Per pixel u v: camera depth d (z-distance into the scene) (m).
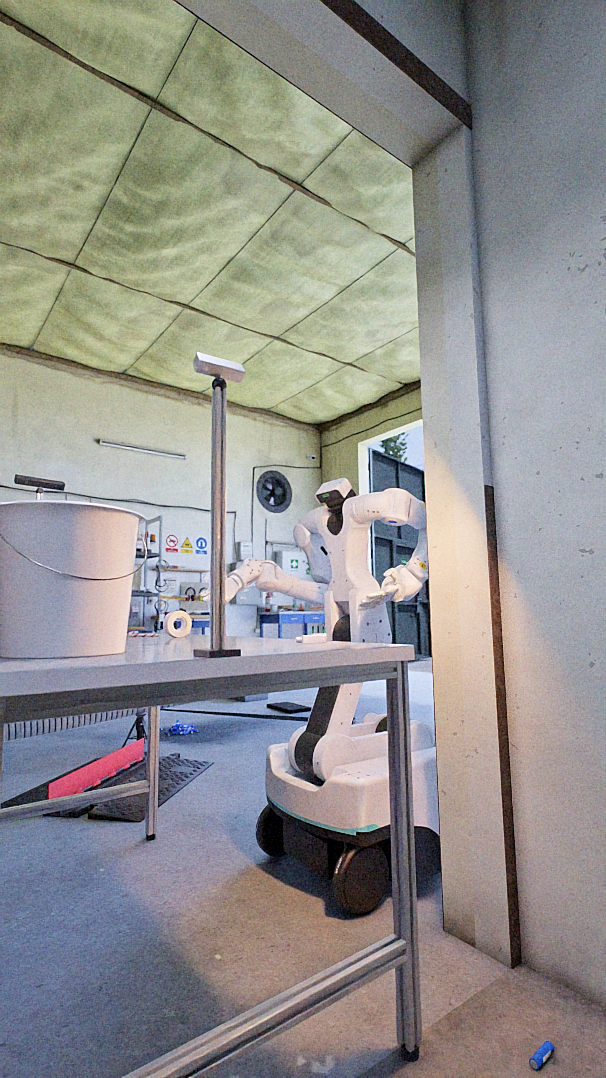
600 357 1.272
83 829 2.191
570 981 1.231
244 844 2.029
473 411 1.502
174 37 3.121
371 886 1.558
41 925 1.512
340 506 1.943
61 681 0.723
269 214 4.500
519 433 1.428
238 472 8.434
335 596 1.973
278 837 1.894
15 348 6.636
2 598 0.930
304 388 7.965
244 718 4.499
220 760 3.207
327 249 4.898
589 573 1.259
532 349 1.414
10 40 3.111
